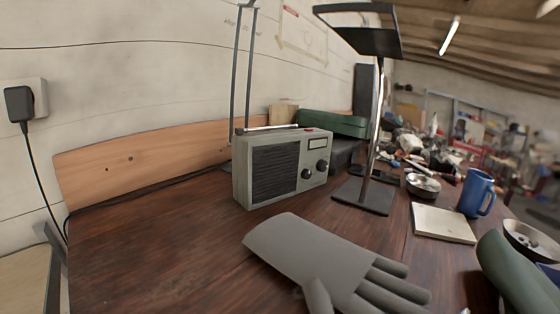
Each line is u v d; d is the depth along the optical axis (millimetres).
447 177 447
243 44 491
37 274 104
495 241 111
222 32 425
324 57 874
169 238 232
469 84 2695
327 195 380
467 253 167
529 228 130
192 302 145
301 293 170
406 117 1550
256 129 331
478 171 270
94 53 204
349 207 336
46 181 175
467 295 105
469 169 281
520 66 1040
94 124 252
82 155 229
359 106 1306
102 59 224
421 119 1423
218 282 177
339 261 177
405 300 120
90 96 229
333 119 606
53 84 156
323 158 399
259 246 209
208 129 463
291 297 165
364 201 336
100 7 170
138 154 334
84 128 234
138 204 296
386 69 2785
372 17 1656
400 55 219
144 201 309
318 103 923
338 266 171
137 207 287
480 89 2498
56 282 123
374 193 373
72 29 148
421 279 156
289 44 644
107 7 181
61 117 186
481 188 226
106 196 284
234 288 172
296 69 718
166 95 370
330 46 906
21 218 130
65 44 149
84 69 199
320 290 148
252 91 572
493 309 74
